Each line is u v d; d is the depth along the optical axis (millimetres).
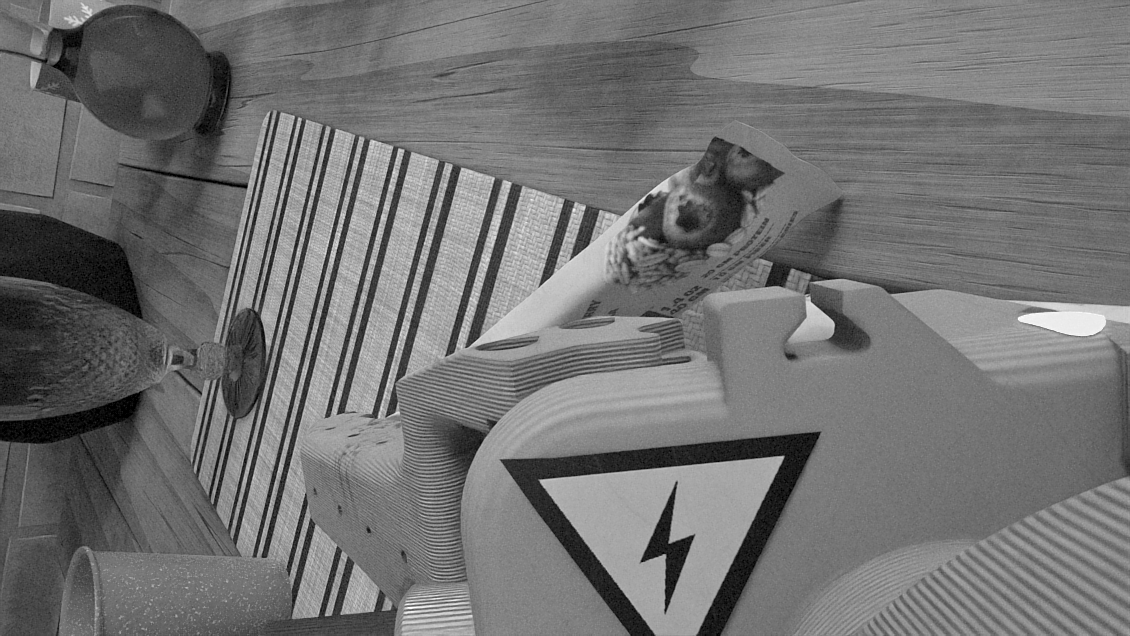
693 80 248
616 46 277
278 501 454
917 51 193
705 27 246
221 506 525
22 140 891
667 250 186
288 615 422
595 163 279
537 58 312
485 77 339
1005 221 173
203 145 657
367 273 399
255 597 407
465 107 349
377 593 358
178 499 606
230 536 513
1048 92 169
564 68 298
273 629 71
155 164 778
